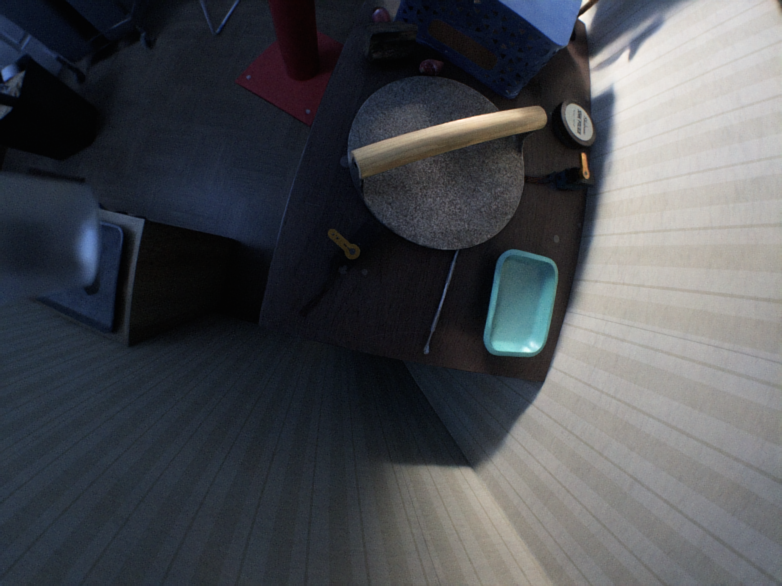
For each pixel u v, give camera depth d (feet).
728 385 0.366
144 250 1.596
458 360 1.051
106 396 1.015
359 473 1.219
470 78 0.959
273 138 3.277
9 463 0.359
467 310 1.037
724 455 0.308
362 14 0.869
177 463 0.872
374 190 0.918
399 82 0.893
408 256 0.987
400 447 1.541
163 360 1.639
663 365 0.597
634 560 0.391
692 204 0.558
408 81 0.896
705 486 0.321
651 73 0.664
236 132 3.192
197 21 2.839
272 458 1.150
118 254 1.430
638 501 0.495
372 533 0.849
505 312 1.048
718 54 0.339
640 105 0.755
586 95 1.048
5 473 0.319
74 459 0.585
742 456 0.258
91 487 0.535
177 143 3.070
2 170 2.346
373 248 0.968
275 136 3.278
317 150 0.910
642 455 0.558
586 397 0.877
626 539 0.459
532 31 0.622
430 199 0.944
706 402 0.418
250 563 0.578
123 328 1.546
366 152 0.705
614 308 0.858
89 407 0.876
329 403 1.891
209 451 1.030
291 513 0.855
